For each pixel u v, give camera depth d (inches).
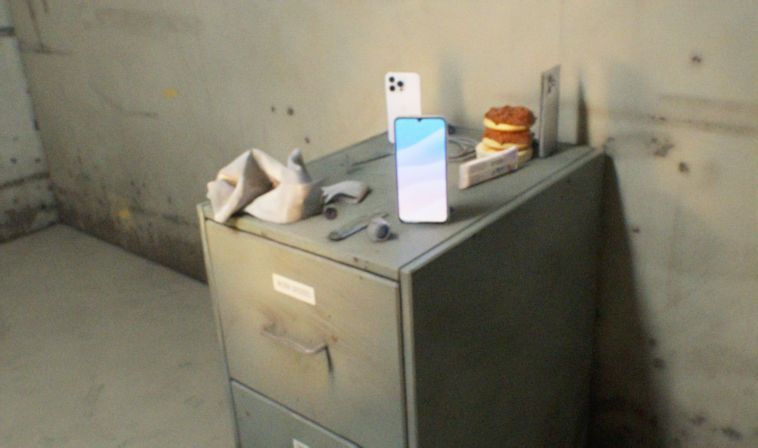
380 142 59.24
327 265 41.36
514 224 45.22
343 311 41.78
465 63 60.75
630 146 53.73
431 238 41.06
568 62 54.74
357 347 42.03
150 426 71.80
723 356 54.37
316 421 47.38
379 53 66.45
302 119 76.19
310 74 73.21
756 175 48.65
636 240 55.89
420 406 40.93
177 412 73.62
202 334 87.51
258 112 80.52
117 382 79.21
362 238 41.65
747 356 53.16
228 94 82.96
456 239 40.73
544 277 50.31
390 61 65.92
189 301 95.50
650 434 60.85
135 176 102.97
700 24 47.84
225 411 73.29
